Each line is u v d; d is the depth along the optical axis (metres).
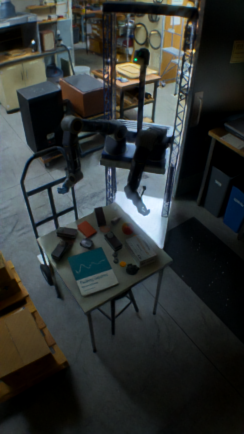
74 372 1.987
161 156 1.949
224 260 2.671
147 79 3.524
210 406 1.812
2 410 1.766
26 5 4.084
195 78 2.260
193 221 3.000
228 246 2.785
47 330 2.100
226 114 2.731
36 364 1.777
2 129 4.252
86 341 2.154
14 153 3.807
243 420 1.731
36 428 1.701
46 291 2.442
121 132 1.905
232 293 2.433
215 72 2.311
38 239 1.875
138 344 2.143
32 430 1.690
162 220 2.762
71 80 3.437
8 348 1.769
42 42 4.166
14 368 1.682
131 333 2.204
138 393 1.891
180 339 2.168
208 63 2.213
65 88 3.475
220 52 2.188
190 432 1.697
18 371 1.709
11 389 1.772
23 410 1.779
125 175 3.492
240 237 2.791
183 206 3.150
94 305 1.570
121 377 1.970
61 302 2.376
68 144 1.674
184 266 2.628
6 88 4.214
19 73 4.181
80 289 1.627
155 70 5.334
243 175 2.727
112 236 1.837
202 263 2.649
